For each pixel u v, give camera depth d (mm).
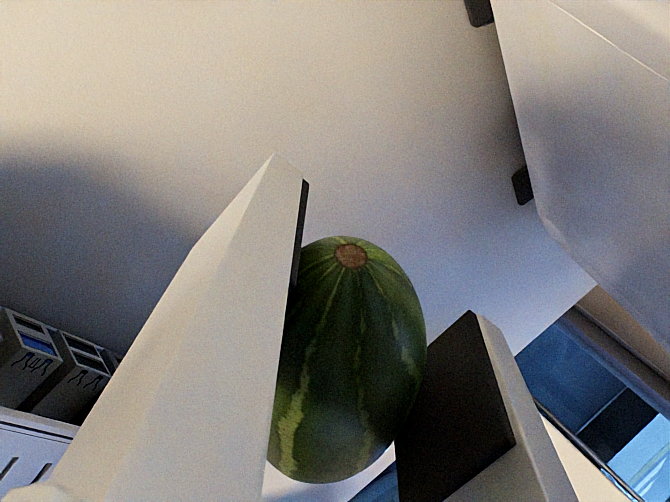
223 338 57
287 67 180
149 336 75
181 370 50
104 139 159
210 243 89
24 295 171
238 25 163
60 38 139
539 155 253
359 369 88
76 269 177
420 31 203
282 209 88
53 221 164
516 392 100
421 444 103
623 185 203
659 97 153
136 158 168
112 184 168
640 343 1794
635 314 278
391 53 201
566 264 393
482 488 89
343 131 208
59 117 149
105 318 193
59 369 171
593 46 164
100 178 165
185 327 56
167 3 149
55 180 157
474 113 245
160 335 67
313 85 189
